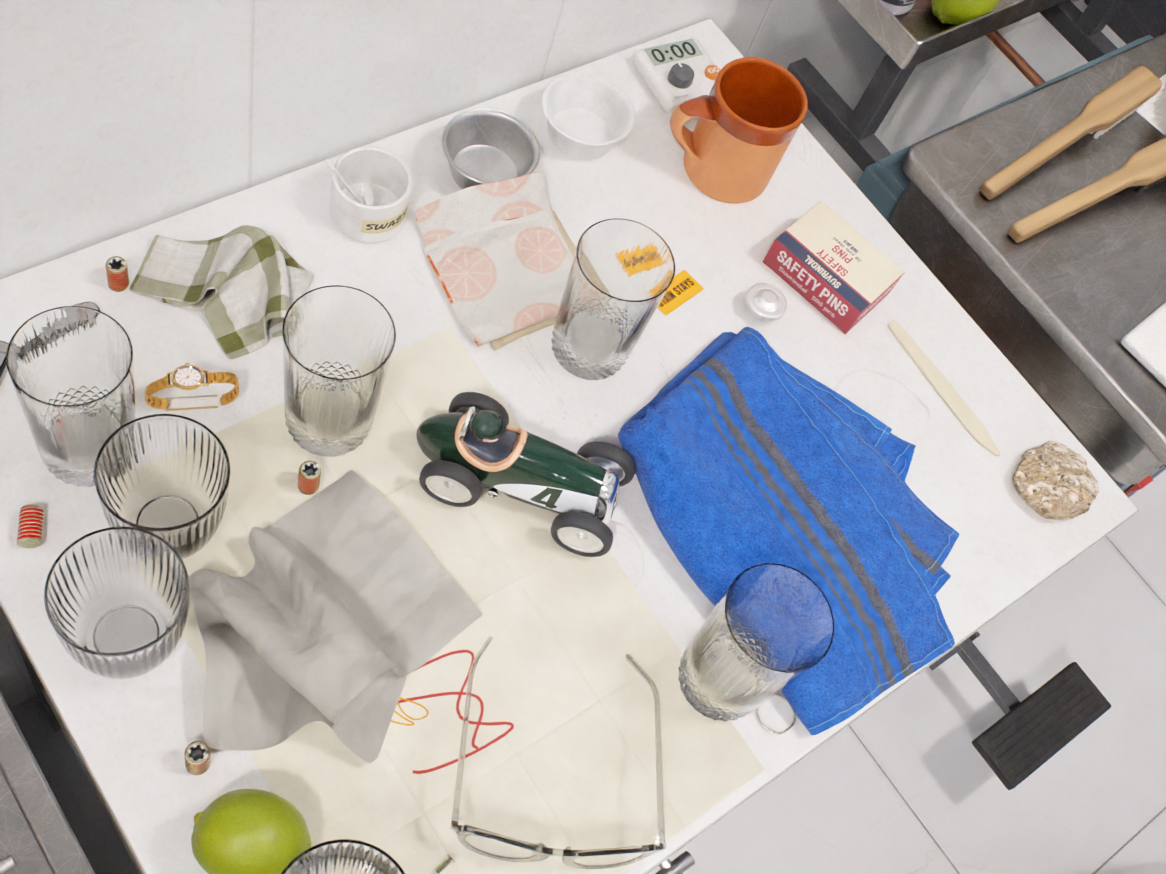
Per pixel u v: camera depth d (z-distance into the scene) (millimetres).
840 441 1063
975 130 1263
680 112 1134
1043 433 1149
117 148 963
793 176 1234
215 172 1053
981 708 1999
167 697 871
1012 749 1814
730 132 1127
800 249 1144
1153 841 1955
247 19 936
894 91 1330
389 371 1031
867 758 1917
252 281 1029
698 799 917
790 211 1212
